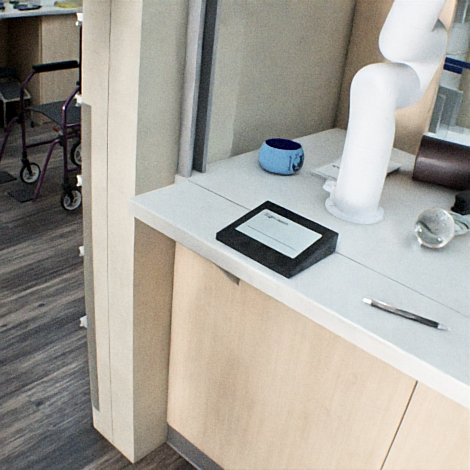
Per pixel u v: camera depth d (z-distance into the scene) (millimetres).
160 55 1060
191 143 1183
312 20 1550
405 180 1359
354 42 1730
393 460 1066
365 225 1104
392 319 825
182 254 1325
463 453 945
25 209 2934
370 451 1102
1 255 2506
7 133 2965
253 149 1588
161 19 1024
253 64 1435
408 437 1023
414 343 777
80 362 1952
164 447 1661
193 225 1024
